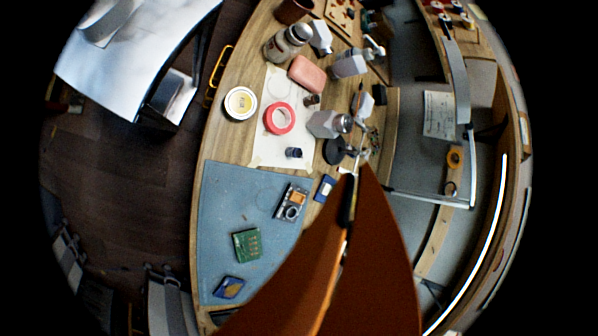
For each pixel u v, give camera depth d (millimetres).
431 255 307
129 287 623
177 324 393
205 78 894
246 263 332
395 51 540
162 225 857
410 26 433
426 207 391
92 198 511
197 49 384
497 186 126
